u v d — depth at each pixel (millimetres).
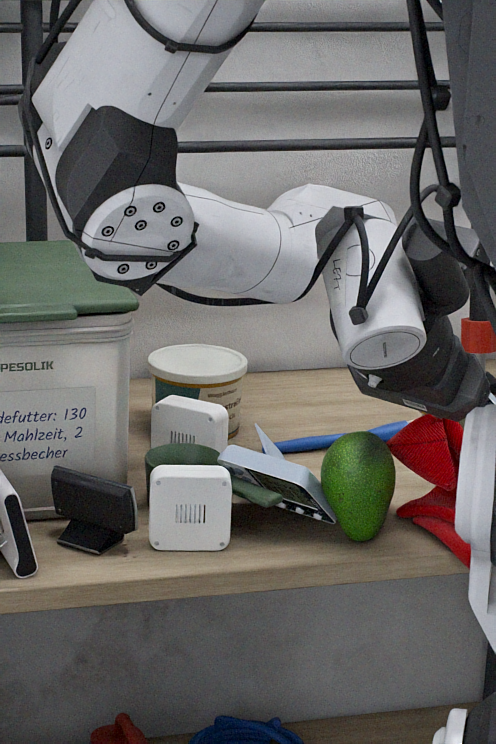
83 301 1575
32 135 1198
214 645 2150
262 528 1636
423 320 1404
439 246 1079
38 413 1597
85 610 2089
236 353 1862
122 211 1168
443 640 2235
